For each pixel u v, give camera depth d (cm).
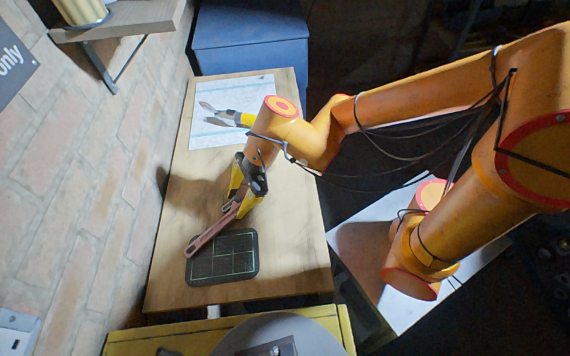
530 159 26.3
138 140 72.7
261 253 70.1
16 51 40.1
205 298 64.4
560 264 127.4
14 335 31.9
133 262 64.3
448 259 47.6
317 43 206.2
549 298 117.5
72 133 50.0
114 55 66.1
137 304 63.9
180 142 95.3
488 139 32.0
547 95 24.7
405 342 124.6
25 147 40.7
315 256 68.9
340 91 233.6
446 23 186.1
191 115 103.5
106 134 59.6
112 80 62.4
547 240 134.4
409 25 202.6
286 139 56.8
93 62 56.8
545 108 23.7
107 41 63.9
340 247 80.9
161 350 50.0
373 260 78.1
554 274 125.0
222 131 96.7
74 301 46.1
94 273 51.6
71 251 46.8
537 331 124.3
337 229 84.3
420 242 50.4
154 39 89.8
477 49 173.1
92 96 56.4
